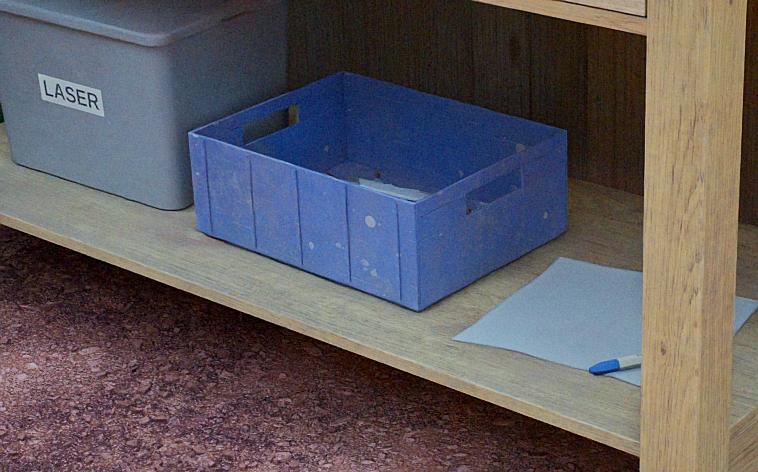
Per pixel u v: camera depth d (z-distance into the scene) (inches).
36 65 105.04
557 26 105.30
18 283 115.03
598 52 104.12
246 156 94.69
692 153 71.12
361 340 88.09
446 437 95.80
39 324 109.73
